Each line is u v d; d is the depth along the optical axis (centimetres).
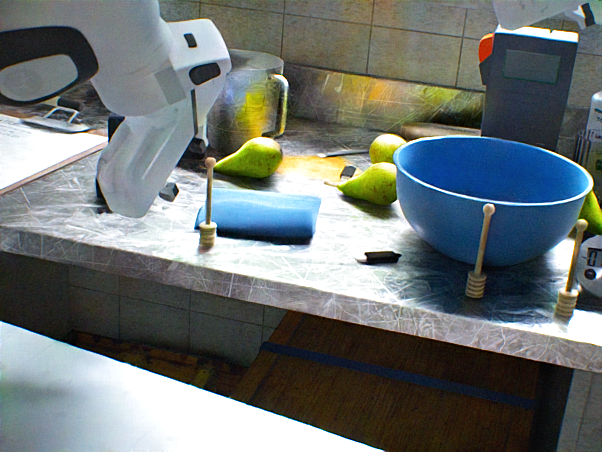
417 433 132.0
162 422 77.9
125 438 75.7
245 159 134.5
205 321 188.4
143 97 90.2
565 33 132.3
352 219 126.1
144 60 87.5
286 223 117.9
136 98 90.1
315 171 141.5
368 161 147.5
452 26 154.6
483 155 128.4
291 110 165.2
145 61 87.6
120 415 78.4
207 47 92.3
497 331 103.0
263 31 163.7
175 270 111.5
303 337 153.6
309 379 142.5
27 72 82.7
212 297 186.0
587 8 94.2
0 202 122.5
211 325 188.4
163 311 190.3
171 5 166.6
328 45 161.4
